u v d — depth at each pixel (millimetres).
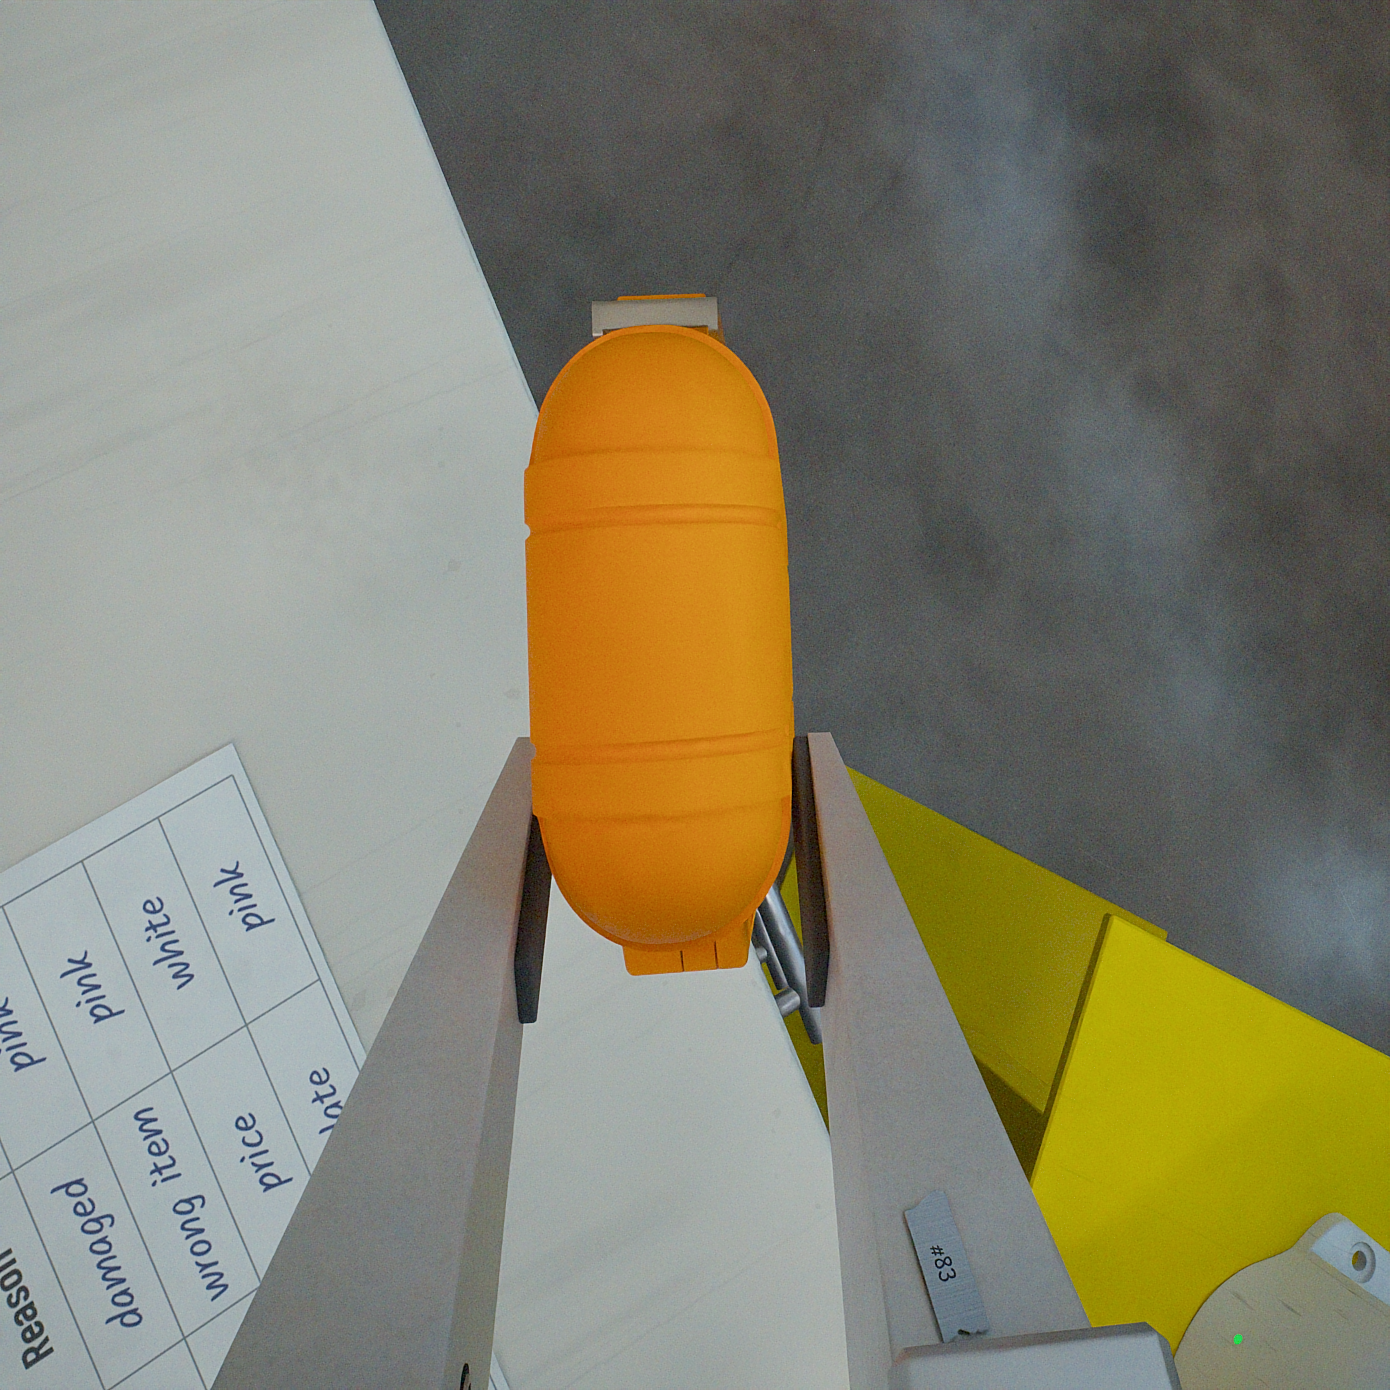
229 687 395
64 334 397
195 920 384
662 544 127
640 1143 405
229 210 413
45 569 388
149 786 386
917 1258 104
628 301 149
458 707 410
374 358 418
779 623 138
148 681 390
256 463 405
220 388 406
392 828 400
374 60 430
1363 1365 536
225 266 411
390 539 412
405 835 401
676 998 413
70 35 409
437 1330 96
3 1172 364
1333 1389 532
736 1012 417
